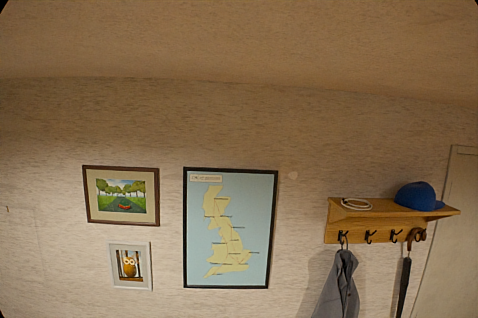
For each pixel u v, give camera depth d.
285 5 0.308
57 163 1.074
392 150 1.172
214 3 0.314
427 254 1.303
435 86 0.743
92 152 1.078
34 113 1.026
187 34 0.450
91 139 1.067
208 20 0.377
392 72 0.633
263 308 1.284
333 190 1.188
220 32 0.432
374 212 1.005
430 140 1.178
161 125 1.078
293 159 1.146
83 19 0.364
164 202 1.142
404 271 1.253
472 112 1.168
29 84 1.000
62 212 1.117
